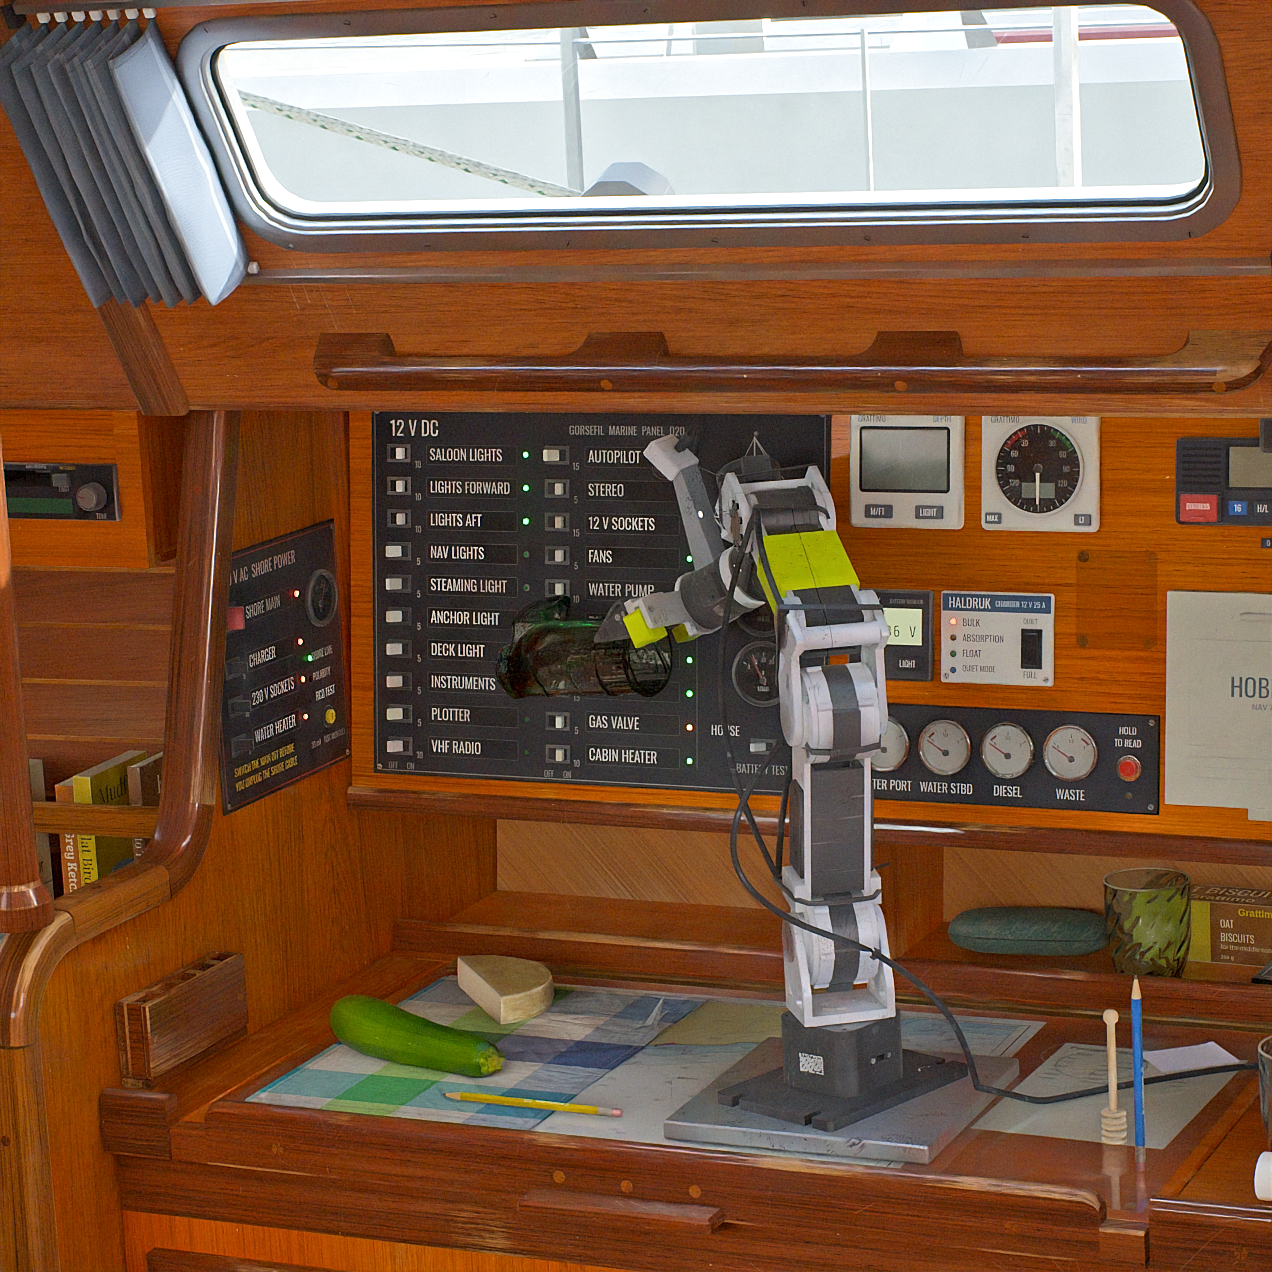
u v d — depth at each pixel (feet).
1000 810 10.205
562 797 10.797
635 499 10.609
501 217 9.383
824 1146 9.226
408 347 9.798
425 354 9.794
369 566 11.022
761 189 16.578
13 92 9.303
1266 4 8.102
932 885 11.279
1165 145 15.694
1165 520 9.937
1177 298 8.774
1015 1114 9.491
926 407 9.300
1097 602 10.038
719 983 10.821
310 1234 9.704
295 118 10.314
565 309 9.498
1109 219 8.662
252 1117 9.629
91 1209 9.832
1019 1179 8.999
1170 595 9.847
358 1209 9.621
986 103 16.017
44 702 12.648
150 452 10.380
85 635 12.569
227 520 10.307
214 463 10.272
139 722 12.513
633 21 8.729
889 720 10.297
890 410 9.344
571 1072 10.014
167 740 10.264
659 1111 9.670
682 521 10.550
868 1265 8.998
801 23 23.173
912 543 10.260
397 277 9.571
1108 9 22.400
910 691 10.295
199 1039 10.105
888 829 10.320
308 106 17.559
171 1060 9.970
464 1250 9.503
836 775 9.356
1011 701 10.167
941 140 16.144
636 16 8.715
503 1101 9.742
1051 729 10.111
